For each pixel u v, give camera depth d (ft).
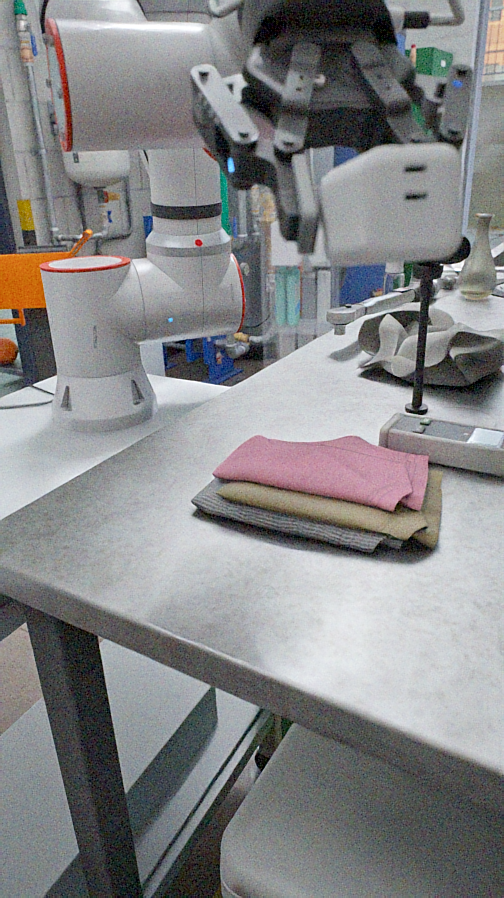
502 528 1.559
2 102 8.955
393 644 1.206
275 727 3.989
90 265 2.644
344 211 0.755
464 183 17.058
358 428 2.146
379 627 1.250
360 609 1.301
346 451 1.768
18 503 2.240
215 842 3.863
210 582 1.399
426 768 1.031
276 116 0.967
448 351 2.366
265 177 0.904
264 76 0.956
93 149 1.456
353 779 2.478
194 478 1.852
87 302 2.615
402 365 2.498
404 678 1.128
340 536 1.495
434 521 1.555
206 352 11.271
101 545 1.547
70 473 2.441
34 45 8.748
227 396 2.471
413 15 1.106
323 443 1.906
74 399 2.780
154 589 1.383
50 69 1.448
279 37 0.996
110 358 2.738
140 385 2.877
